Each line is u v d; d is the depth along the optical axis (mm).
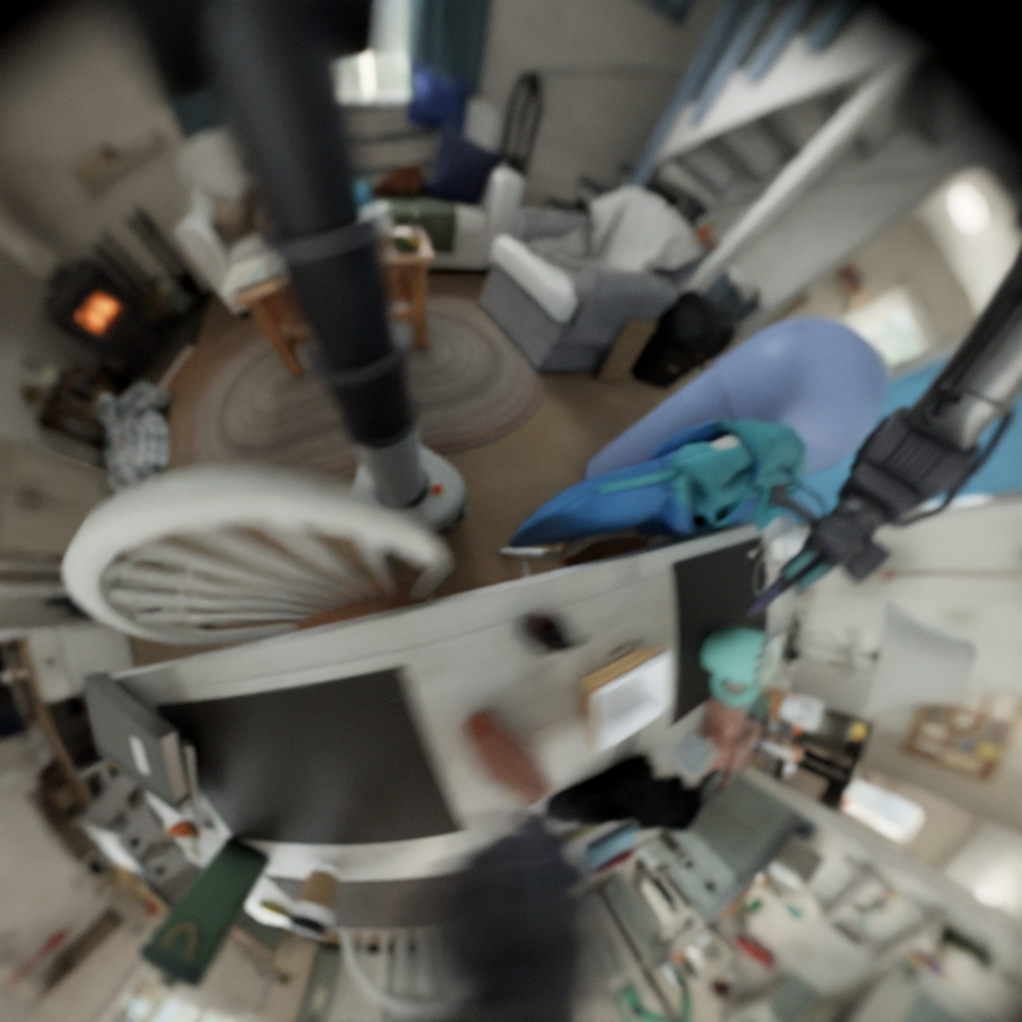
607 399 1033
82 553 52
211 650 857
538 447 995
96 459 605
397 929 234
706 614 265
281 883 206
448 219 502
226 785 197
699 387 361
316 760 211
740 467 148
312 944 867
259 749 203
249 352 783
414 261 428
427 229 550
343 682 213
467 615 226
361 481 672
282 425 851
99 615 94
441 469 696
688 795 271
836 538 53
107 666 575
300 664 210
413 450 430
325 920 132
